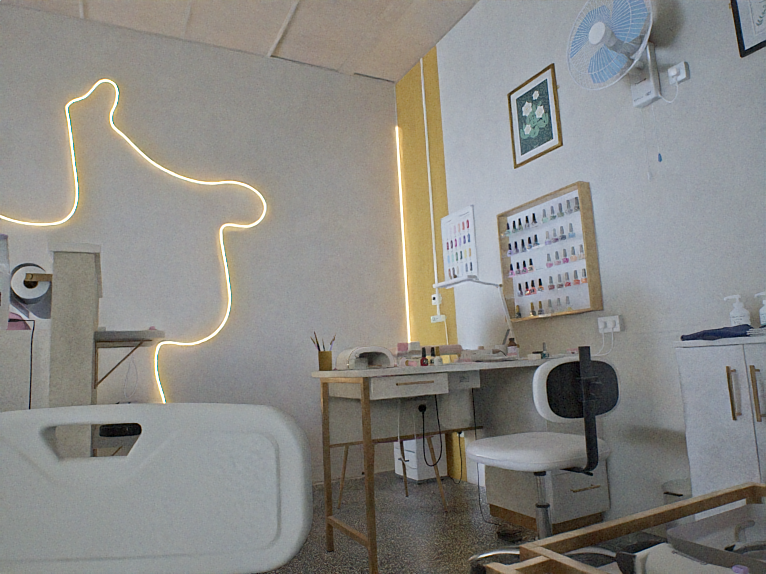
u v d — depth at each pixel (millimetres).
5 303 1490
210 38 3641
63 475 507
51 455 511
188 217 3482
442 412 2330
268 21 3496
